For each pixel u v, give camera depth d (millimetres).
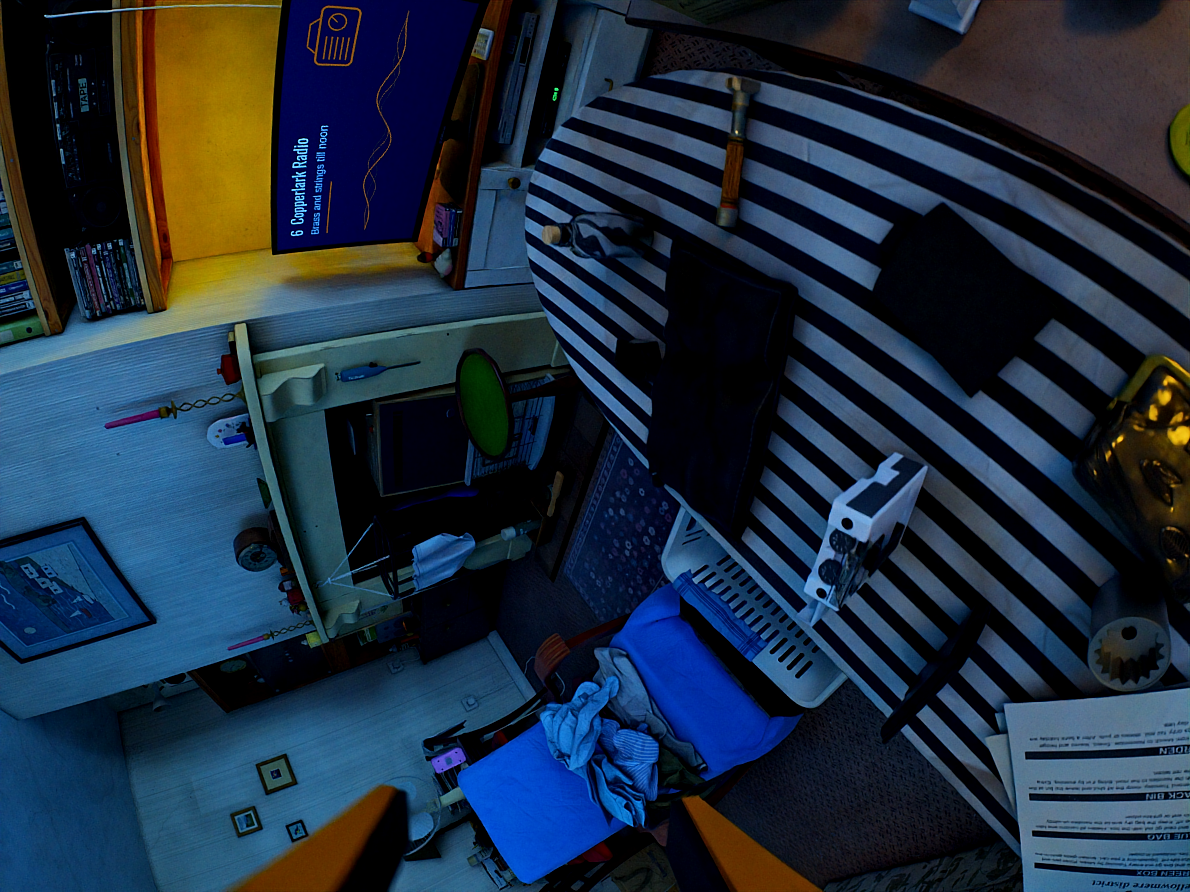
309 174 1006
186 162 1032
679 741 1221
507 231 1358
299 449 1347
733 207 340
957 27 209
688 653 1364
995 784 248
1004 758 237
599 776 1285
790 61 526
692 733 1210
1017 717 228
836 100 261
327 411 1656
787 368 348
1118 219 156
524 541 2474
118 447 985
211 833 1806
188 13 780
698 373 382
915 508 288
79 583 1077
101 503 1024
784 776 1442
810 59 314
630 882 2074
